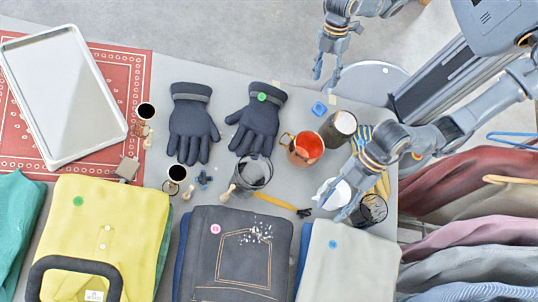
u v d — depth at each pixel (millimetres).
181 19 2522
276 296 1332
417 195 1908
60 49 1424
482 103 1472
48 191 1379
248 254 1349
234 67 2511
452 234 1628
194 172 1501
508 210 1715
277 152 1591
